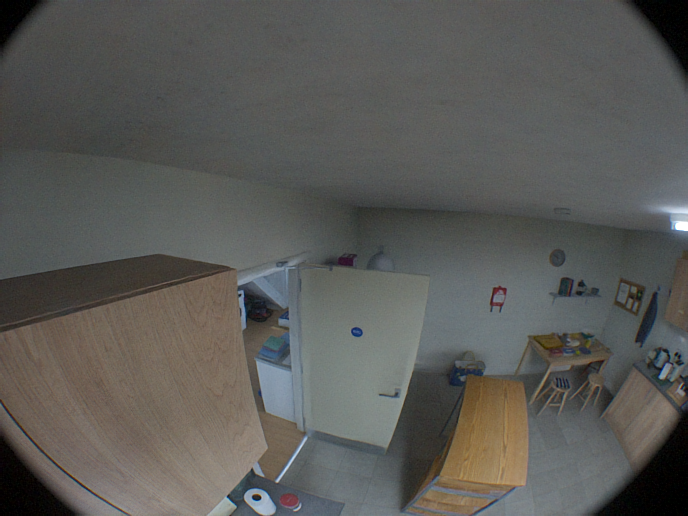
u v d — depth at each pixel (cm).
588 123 15.4
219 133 35.0
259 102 25.0
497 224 236.3
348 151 48.3
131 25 6.6
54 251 25.8
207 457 29.5
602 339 175.4
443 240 259.8
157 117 24.3
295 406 171.4
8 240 13.8
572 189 51.2
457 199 128.5
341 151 48.5
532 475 66.5
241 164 60.5
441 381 251.9
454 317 262.6
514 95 16.9
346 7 9.6
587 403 118.6
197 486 22.8
